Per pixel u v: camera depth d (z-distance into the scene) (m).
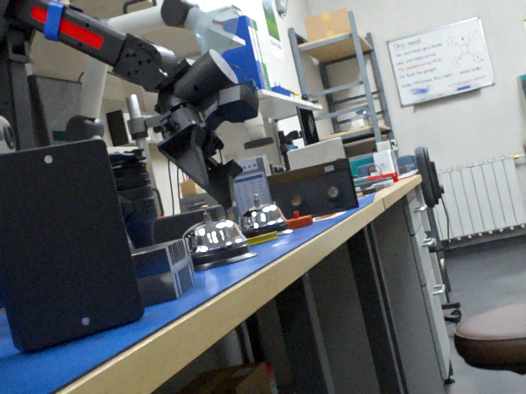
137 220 0.859
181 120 1.042
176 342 0.461
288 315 0.978
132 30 1.794
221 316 0.544
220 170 1.113
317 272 2.633
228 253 0.797
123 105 2.496
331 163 1.371
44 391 0.339
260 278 0.654
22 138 1.218
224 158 3.350
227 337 2.955
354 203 1.371
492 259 5.743
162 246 0.609
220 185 1.095
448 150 6.295
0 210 0.466
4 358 0.473
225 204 1.070
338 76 6.465
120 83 2.507
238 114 1.100
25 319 0.467
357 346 2.616
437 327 2.583
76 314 0.483
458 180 6.195
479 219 6.176
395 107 6.372
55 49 2.141
